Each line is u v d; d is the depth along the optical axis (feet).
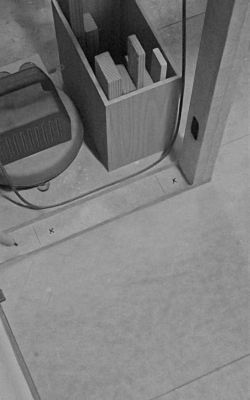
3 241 6.357
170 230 6.783
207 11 4.771
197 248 6.712
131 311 6.468
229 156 7.100
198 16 7.778
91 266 6.635
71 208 6.863
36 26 7.711
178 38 7.661
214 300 6.514
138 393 6.180
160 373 6.249
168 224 6.807
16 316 6.442
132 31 6.707
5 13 7.777
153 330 6.400
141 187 6.956
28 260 6.654
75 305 6.486
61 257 6.668
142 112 6.189
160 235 6.762
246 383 6.220
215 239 6.750
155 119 6.421
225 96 5.417
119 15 6.853
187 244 6.728
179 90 6.121
